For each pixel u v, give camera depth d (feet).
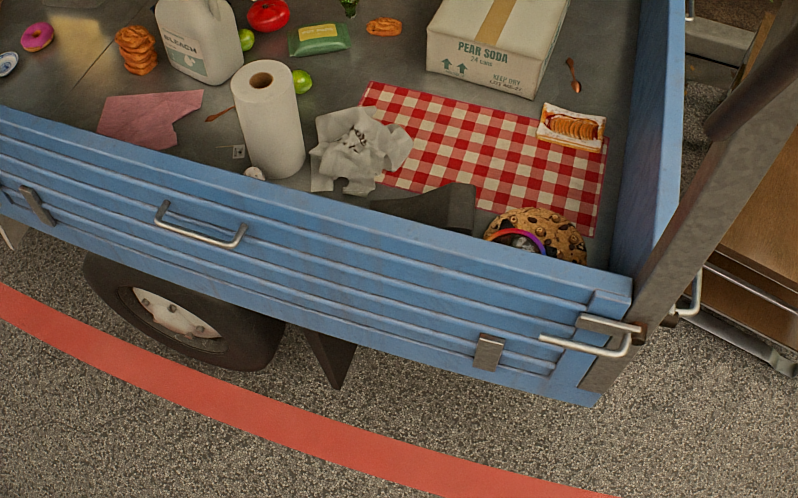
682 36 3.722
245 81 3.789
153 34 5.166
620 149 4.537
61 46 5.078
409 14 5.379
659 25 4.141
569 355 3.141
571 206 4.213
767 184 5.892
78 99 4.684
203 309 4.763
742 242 5.470
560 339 2.703
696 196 2.068
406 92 4.802
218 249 3.402
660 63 3.771
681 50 3.639
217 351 5.679
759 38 7.301
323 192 4.218
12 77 4.840
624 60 5.131
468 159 4.426
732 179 1.930
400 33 5.222
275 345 5.375
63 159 3.174
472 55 4.663
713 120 1.690
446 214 3.762
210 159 4.355
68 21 5.292
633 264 3.122
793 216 5.663
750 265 5.420
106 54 5.009
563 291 2.736
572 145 4.516
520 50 4.513
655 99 3.669
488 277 2.821
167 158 3.012
